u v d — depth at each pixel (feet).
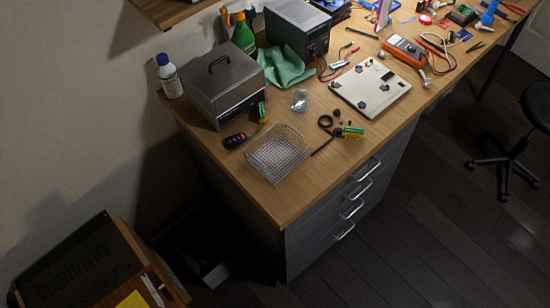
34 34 2.307
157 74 3.442
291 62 3.700
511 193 5.906
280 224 2.769
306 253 4.339
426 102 3.392
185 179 4.995
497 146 6.130
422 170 6.226
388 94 3.398
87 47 2.708
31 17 2.211
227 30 3.627
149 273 2.927
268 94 3.481
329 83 3.541
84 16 2.510
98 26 2.655
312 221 3.502
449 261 5.325
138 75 3.285
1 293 3.705
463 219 5.694
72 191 3.612
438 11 4.213
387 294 5.111
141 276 2.913
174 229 5.122
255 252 5.143
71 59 2.671
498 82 7.377
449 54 3.748
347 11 4.038
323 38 3.528
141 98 3.501
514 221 5.616
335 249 5.524
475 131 6.658
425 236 5.572
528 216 5.648
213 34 3.594
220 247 5.017
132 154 3.932
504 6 4.331
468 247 5.429
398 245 5.514
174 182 4.858
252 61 3.093
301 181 2.964
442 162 6.302
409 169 6.246
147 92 3.505
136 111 3.566
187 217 5.639
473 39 3.920
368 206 5.117
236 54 3.150
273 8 3.478
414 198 5.943
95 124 3.290
